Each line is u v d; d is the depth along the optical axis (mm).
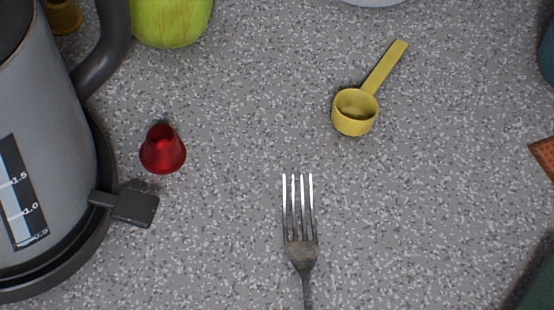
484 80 813
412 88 804
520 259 728
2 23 539
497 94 806
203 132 771
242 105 787
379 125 784
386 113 790
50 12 799
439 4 854
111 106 779
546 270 688
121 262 709
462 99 802
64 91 618
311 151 767
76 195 669
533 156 776
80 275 702
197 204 738
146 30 778
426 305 704
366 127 761
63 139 626
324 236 729
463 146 778
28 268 678
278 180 752
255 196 744
